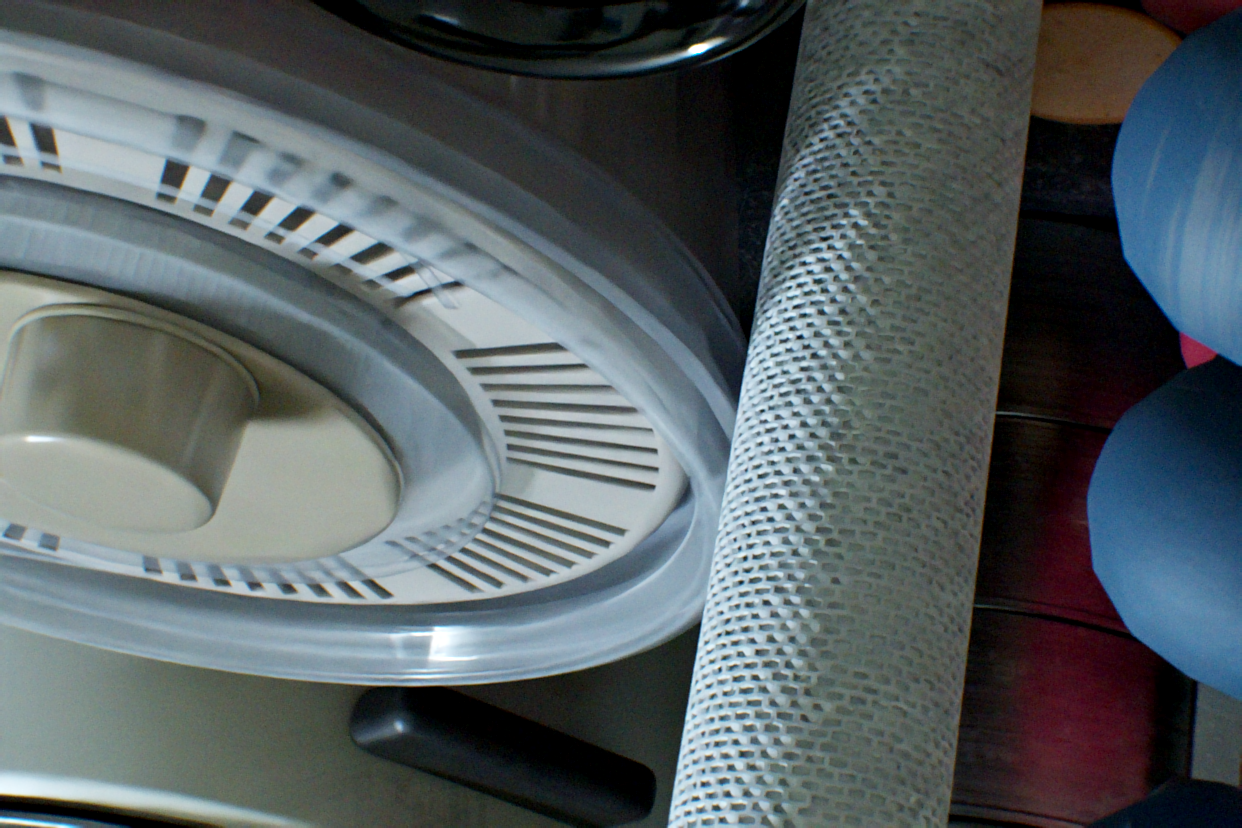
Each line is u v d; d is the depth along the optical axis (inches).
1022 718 20.22
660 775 26.26
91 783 22.72
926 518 13.79
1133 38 19.29
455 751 22.54
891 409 13.97
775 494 13.90
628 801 23.48
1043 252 22.23
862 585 13.48
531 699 24.43
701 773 13.30
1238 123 2.57
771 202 23.15
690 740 13.61
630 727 25.60
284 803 22.78
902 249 14.43
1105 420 21.43
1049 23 19.30
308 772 22.96
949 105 14.87
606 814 23.53
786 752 13.04
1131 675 20.57
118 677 23.18
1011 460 21.30
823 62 15.33
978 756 20.09
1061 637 20.55
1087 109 20.31
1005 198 14.98
